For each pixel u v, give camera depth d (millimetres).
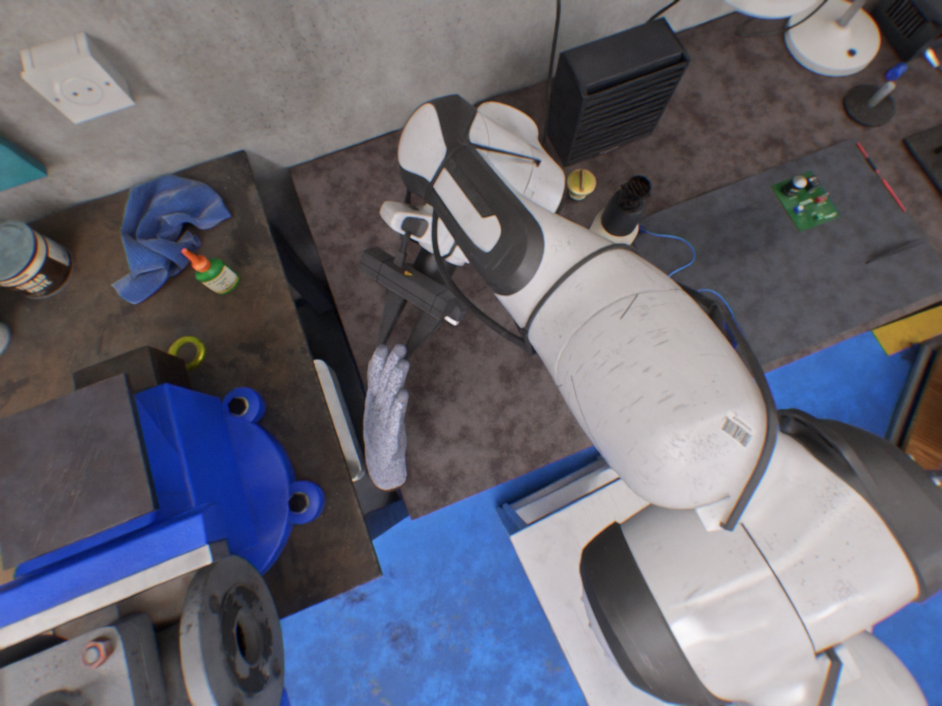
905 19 1010
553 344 344
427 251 619
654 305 308
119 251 846
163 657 464
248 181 878
